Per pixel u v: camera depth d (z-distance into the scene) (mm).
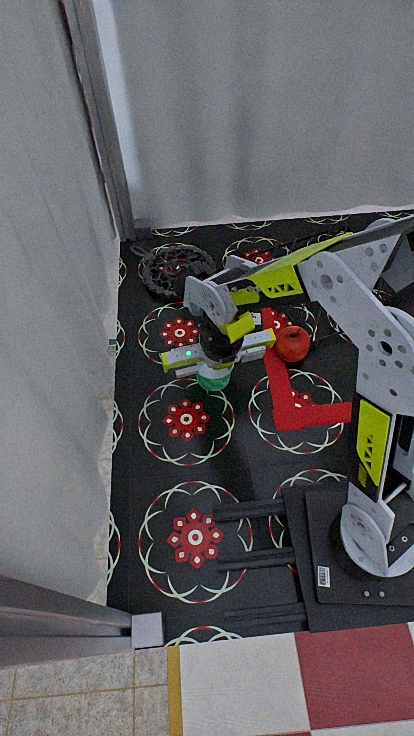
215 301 472
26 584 228
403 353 268
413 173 962
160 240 985
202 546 590
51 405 459
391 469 440
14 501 339
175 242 979
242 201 992
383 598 513
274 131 849
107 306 850
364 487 403
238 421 704
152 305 864
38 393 407
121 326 832
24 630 240
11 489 347
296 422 700
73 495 480
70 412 537
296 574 567
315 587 526
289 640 1154
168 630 533
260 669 1118
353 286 275
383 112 849
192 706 1076
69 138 671
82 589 518
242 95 800
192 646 1151
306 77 787
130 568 576
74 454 490
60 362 501
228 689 1095
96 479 585
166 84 771
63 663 1135
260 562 558
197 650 1145
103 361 704
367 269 262
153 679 1111
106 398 1620
